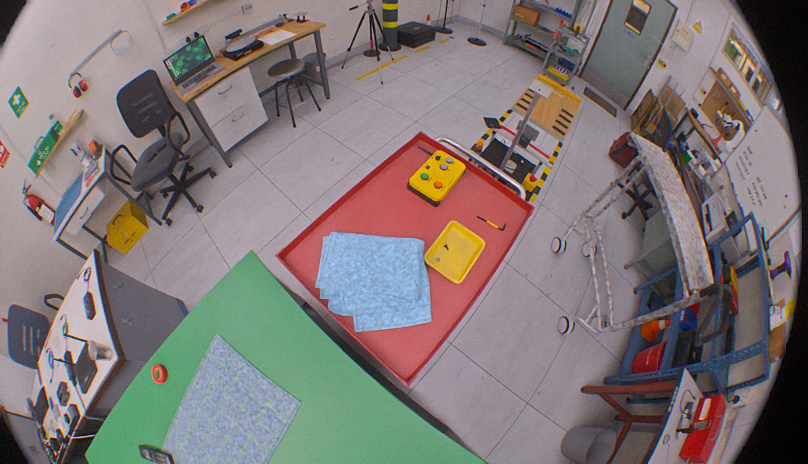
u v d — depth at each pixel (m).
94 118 0.932
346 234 0.616
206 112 1.368
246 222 1.607
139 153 1.462
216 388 0.510
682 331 0.677
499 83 2.406
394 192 0.697
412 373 0.488
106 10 0.499
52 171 0.739
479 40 2.969
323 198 1.682
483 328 1.283
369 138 1.939
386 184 0.710
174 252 1.503
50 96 0.464
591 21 1.896
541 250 1.487
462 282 0.579
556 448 0.896
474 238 0.613
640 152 0.708
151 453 0.349
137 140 1.385
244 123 1.682
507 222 0.651
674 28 0.907
